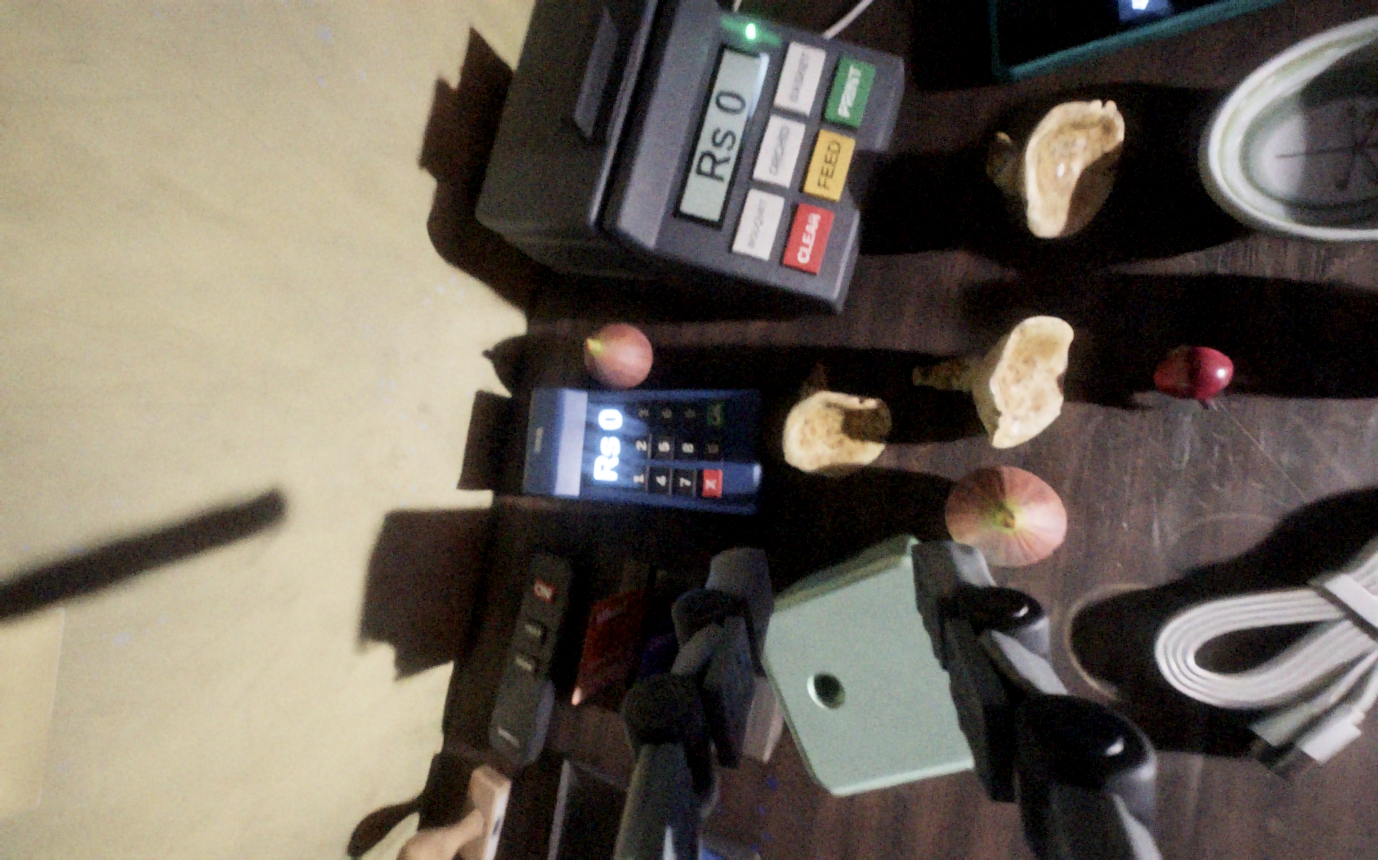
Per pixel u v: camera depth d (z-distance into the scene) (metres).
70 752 0.220
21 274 0.190
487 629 0.398
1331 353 0.203
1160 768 0.210
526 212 0.278
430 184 0.330
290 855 0.311
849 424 0.270
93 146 0.201
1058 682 0.072
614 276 0.338
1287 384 0.208
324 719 0.318
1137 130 0.243
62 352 0.202
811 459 0.272
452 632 0.400
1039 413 0.239
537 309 0.419
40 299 0.195
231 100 0.236
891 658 0.151
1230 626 0.201
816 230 0.269
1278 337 0.211
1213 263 0.223
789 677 0.164
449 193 0.343
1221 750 0.203
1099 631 0.225
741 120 0.269
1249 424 0.211
